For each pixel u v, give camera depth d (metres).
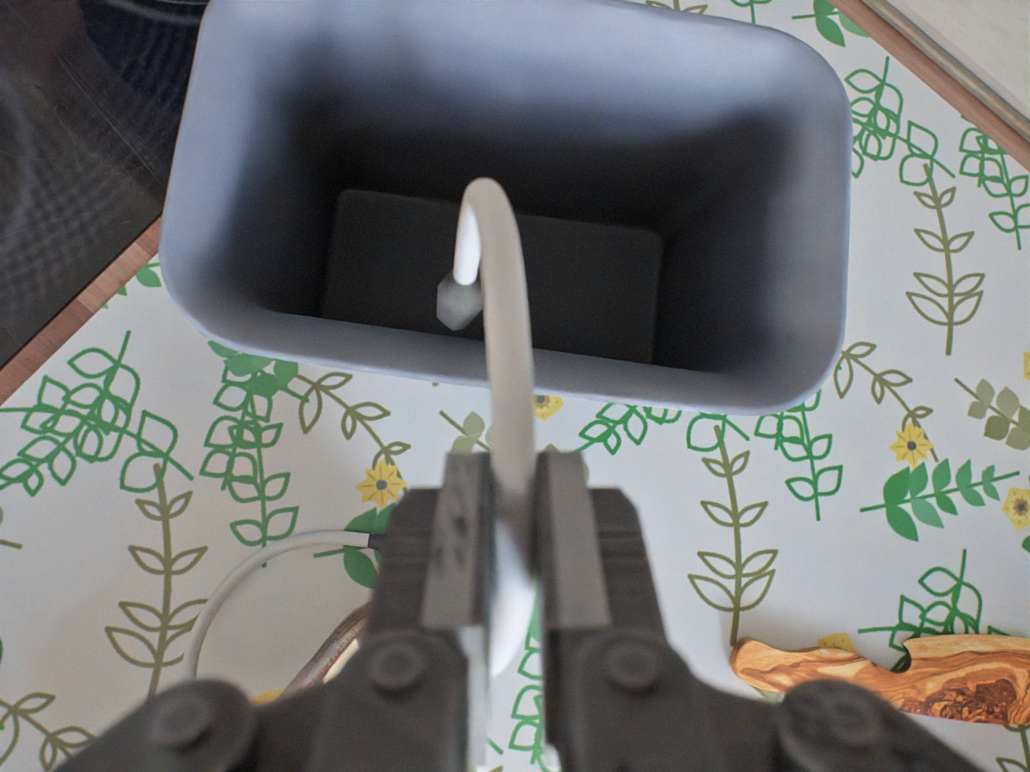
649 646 0.078
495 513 0.109
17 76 0.387
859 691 0.073
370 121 0.319
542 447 0.375
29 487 0.348
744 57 0.267
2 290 0.371
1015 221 0.420
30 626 0.340
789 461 0.386
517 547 0.110
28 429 0.352
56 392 0.356
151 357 0.362
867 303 0.404
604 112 0.295
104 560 0.347
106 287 0.366
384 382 0.372
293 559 0.355
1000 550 0.391
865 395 0.396
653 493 0.377
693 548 0.375
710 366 0.310
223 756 0.067
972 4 0.394
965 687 0.372
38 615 0.341
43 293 0.372
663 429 0.382
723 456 0.383
